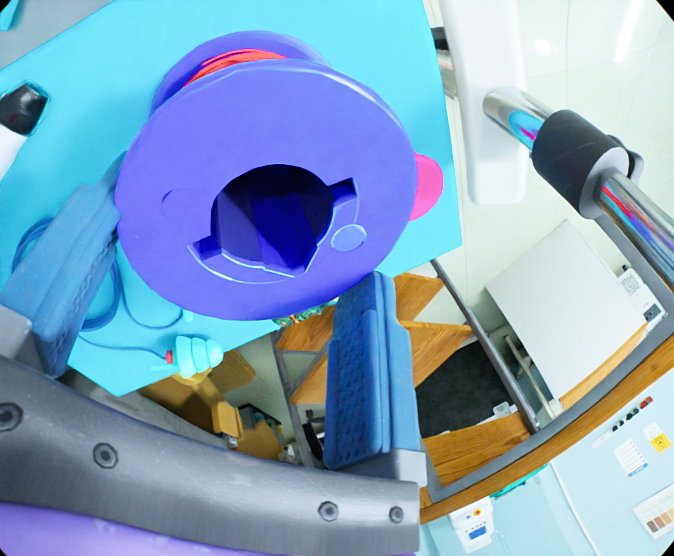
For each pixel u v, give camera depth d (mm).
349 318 138
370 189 110
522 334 1685
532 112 168
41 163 128
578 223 1831
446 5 152
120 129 138
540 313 1665
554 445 436
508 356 2947
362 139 96
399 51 154
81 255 72
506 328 2494
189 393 1199
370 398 101
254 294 127
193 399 1214
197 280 114
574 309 1552
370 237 124
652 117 1352
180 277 111
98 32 101
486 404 2054
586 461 2137
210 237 117
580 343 1468
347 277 135
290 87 80
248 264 117
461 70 188
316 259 124
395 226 124
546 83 1071
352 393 114
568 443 416
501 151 229
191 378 1089
